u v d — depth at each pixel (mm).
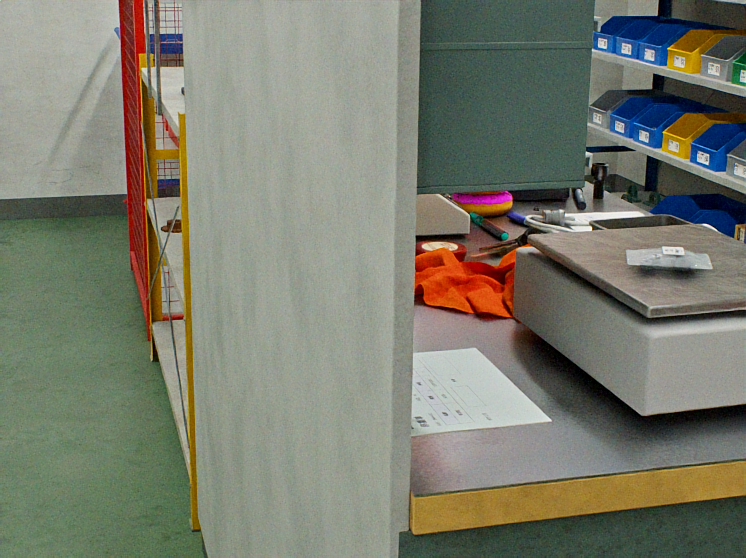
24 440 3269
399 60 909
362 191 1039
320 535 1313
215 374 2194
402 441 998
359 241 1060
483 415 1162
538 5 969
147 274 3987
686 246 1336
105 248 5174
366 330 1054
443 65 961
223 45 1834
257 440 1731
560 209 1883
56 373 3751
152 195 3418
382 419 1018
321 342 1247
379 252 995
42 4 5416
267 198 1523
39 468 3105
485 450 1088
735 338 1137
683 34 4988
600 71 6221
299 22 1260
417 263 1629
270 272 1534
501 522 1032
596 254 1298
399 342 972
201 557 2686
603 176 2074
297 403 1402
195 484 2771
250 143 1632
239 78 1694
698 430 1139
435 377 1257
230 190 1853
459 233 1812
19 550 2702
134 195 4577
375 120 982
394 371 978
